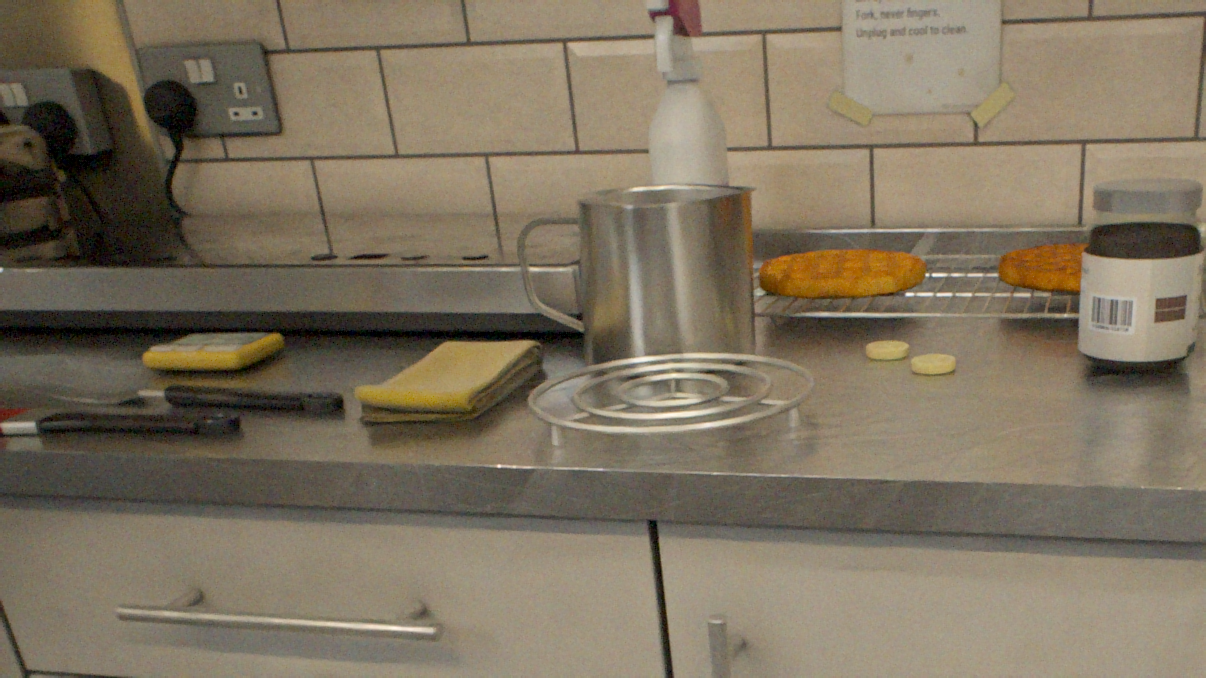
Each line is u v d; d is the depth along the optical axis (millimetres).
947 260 1253
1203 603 715
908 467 715
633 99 1261
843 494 709
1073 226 1216
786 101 1231
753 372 847
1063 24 1153
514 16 1248
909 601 753
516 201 1334
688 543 767
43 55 1368
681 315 899
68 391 949
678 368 872
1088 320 868
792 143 1250
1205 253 1200
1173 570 710
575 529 779
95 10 1333
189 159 1391
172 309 1088
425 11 1264
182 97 1331
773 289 1067
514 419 834
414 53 1287
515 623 820
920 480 696
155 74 1342
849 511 713
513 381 904
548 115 1285
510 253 1062
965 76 1187
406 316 1046
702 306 903
